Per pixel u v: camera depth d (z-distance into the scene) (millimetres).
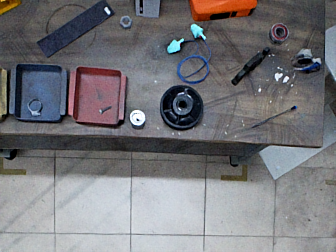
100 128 926
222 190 1849
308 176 1902
